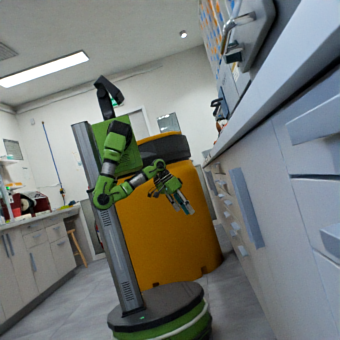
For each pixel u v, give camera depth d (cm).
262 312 196.0
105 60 492.7
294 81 29.9
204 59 545.0
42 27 359.2
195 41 524.2
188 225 297.9
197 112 545.3
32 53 407.8
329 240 28.3
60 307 336.6
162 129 549.0
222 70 95.5
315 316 55.2
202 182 543.6
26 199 453.6
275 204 59.8
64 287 422.1
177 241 292.3
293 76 27.6
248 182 84.9
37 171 564.8
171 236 291.6
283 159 45.6
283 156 44.9
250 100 44.4
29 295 353.3
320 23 19.8
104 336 231.3
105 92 187.9
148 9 388.1
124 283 178.9
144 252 293.4
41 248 405.4
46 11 333.6
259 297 171.1
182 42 512.7
